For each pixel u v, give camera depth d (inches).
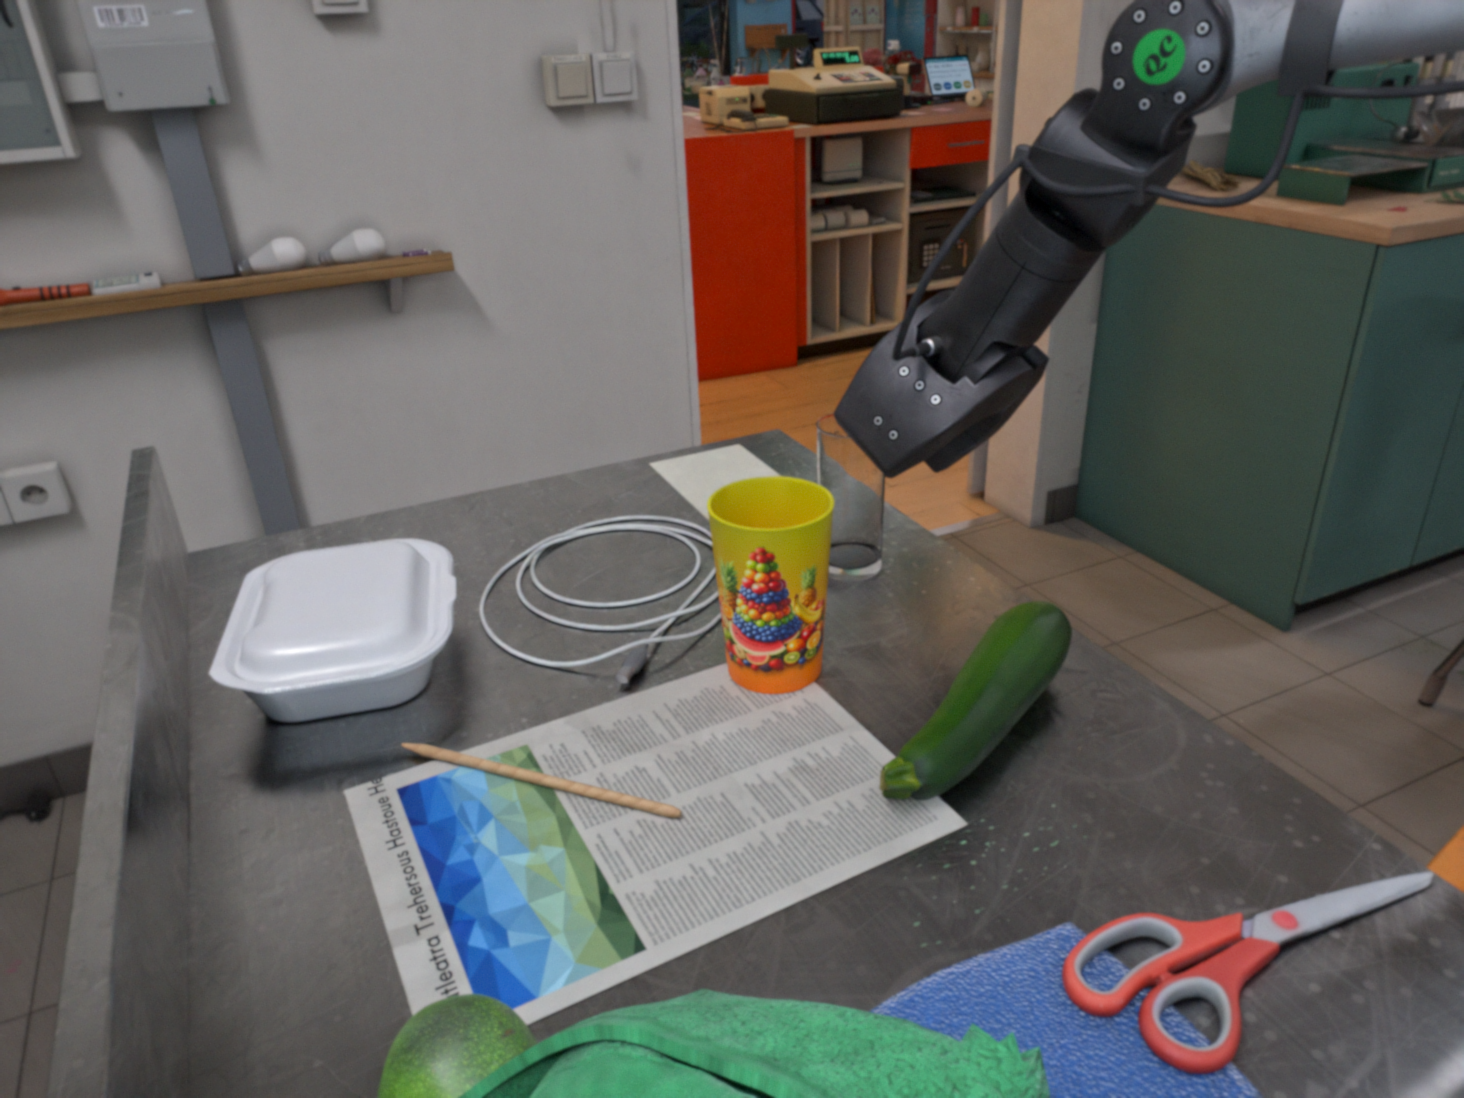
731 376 162.52
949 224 172.71
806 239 158.87
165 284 68.10
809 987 19.05
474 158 73.57
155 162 65.55
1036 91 97.05
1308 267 82.71
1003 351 26.85
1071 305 102.80
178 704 26.16
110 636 23.38
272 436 73.29
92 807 18.25
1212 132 101.75
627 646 28.41
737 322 159.10
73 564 72.85
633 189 79.35
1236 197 21.47
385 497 80.59
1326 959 19.19
